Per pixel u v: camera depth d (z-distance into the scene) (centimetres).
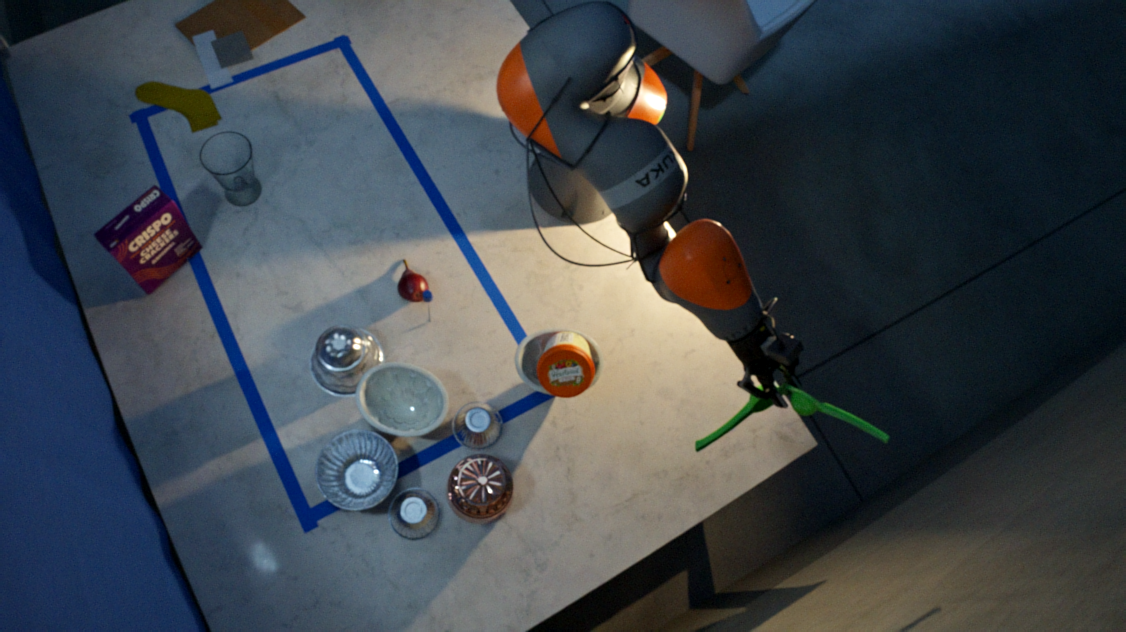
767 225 284.4
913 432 259.8
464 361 159.5
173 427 145.8
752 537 238.1
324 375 148.6
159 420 145.9
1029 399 244.9
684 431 160.2
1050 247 301.4
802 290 275.6
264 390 151.3
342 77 183.2
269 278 160.6
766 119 304.6
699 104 302.6
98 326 151.3
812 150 301.8
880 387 264.8
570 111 105.2
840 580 155.5
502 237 172.0
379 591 139.8
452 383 157.4
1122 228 312.5
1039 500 125.0
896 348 271.8
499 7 198.6
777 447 161.6
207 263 160.0
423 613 139.4
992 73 336.9
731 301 115.8
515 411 156.9
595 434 157.3
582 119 106.3
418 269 166.2
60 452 109.0
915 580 123.8
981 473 177.2
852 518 224.0
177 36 181.9
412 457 150.3
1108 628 67.2
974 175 310.0
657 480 155.3
